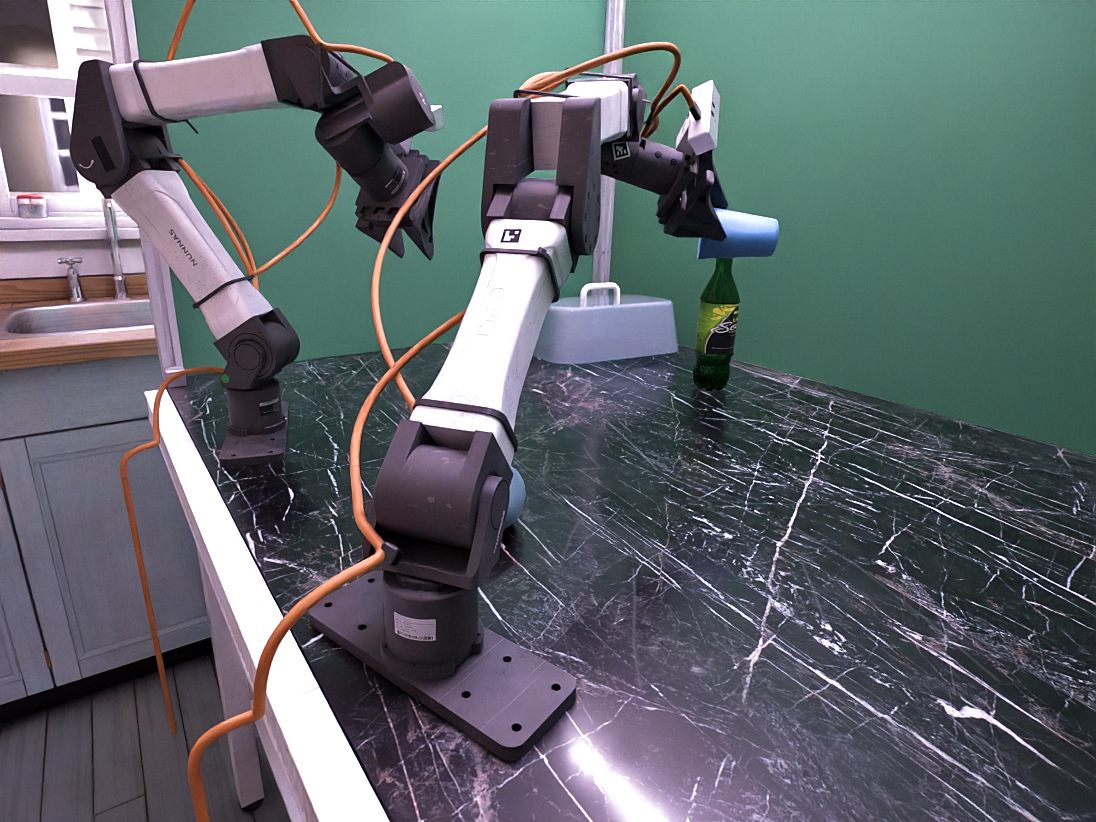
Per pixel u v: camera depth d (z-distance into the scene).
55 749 1.399
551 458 0.761
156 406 0.748
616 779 0.344
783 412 0.948
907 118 0.928
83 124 0.664
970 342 0.908
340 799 0.331
